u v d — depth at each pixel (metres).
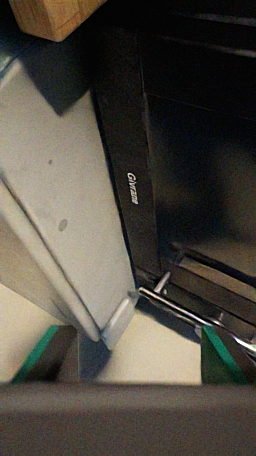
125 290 0.588
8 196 0.318
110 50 0.273
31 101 0.279
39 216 0.337
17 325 0.775
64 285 0.455
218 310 0.487
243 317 0.461
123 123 0.321
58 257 0.390
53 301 0.536
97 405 0.057
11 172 0.289
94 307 0.513
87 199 0.394
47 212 0.344
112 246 0.488
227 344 0.108
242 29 0.234
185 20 0.250
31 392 0.060
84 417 0.054
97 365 0.704
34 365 0.093
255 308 0.428
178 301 0.540
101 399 0.058
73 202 0.374
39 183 0.320
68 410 0.056
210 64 0.236
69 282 0.444
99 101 0.318
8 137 0.274
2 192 0.312
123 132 0.330
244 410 0.056
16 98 0.267
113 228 0.471
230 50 0.224
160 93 0.275
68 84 0.306
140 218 0.425
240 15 0.244
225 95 0.246
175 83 0.261
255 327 0.464
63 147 0.329
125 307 0.585
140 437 0.050
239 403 0.057
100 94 0.312
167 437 0.050
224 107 0.253
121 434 0.051
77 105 0.324
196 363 0.682
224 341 0.110
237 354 0.100
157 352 0.702
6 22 0.301
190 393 0.059
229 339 0.112
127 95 0.295
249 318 0.454
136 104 0.296
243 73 0.228
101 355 0.714
